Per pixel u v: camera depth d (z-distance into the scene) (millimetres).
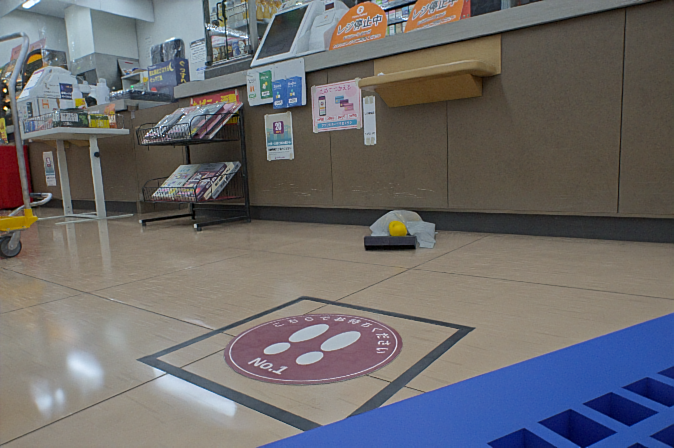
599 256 1316
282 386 628
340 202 2181
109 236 2187
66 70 4185
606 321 814
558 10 1497
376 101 1988
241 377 661
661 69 1377
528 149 1637
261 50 2400
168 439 517
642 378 301
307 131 2246
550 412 266
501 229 1769
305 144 2264
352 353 722
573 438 270
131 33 6720
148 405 594
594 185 1526
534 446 248
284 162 2367
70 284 1267
